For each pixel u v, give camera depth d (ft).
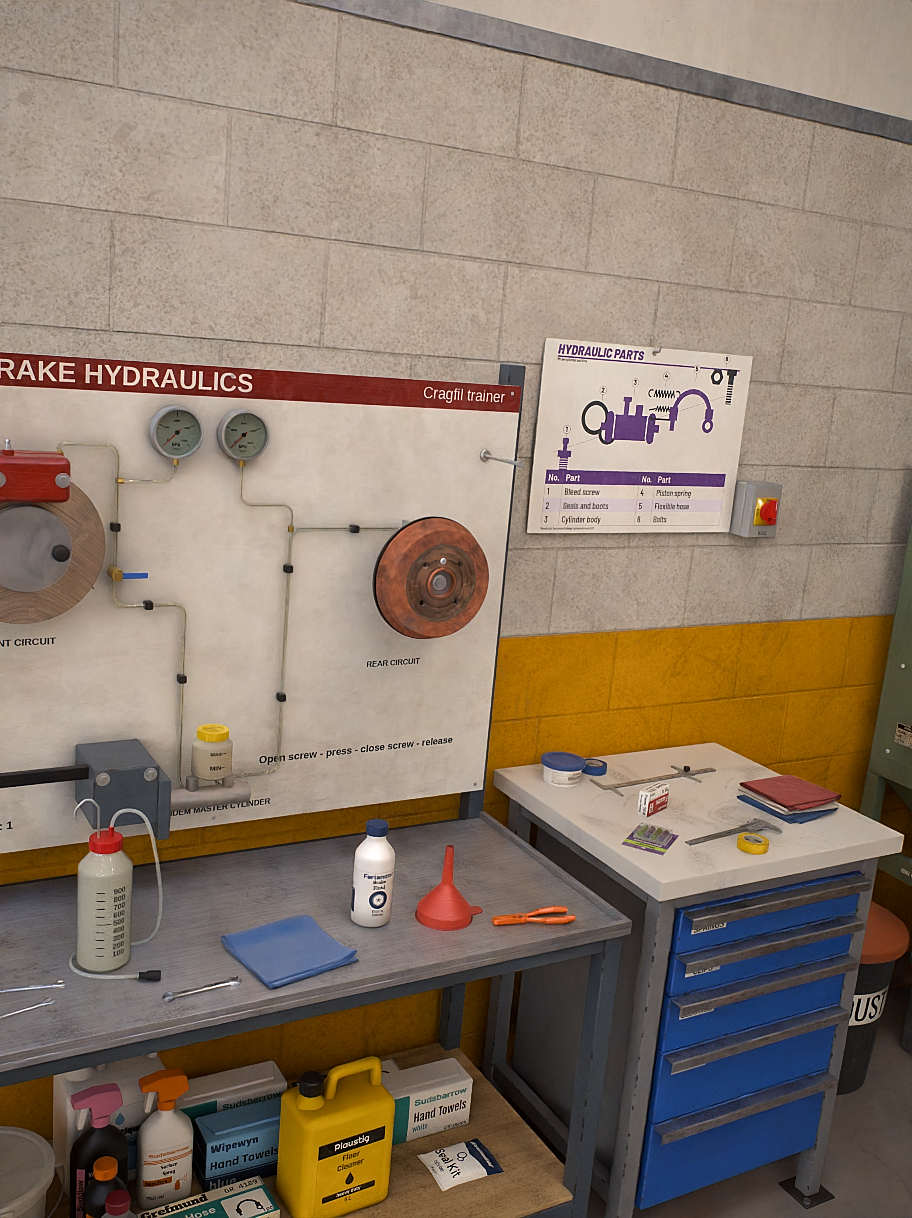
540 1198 7.549
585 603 8.990
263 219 7.092
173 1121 7.101
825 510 10.017
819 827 8.236
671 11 8.128
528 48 7.657
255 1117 7.512
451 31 7.374
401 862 7.787
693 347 8.913
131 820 6.644
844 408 9.841
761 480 9.576
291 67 6.959
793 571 10.004
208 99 6.773
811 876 8.022
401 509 7.535
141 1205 7.144
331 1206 7.139
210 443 6.820
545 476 8.478
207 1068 8.323
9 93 6.271
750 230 8.914
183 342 7.032
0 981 6.032
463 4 7.385
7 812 6.752
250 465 6.971
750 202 8.851
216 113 6.813
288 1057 8.642
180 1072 7.110
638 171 8.304
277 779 7.560
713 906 7.585
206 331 7.084
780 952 8.027
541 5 7.644
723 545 9.542
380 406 7.292
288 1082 8.483
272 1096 7.862
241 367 7.242
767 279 9.108
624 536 9.021
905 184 9.577
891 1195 8.991
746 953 7.704
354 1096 7.205
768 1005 8.099
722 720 10.012
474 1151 7.856
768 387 9.375
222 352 7.162
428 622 7.197
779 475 9.660
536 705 8.993
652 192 8.403
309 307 7.363
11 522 6.070
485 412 7.668
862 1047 10.096
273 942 6.591
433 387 7.440
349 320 7.513
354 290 7.481
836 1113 9.925
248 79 6.855
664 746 9.752
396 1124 7.870
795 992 8.211
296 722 7.529
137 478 6.662
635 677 9.416
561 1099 8.720
